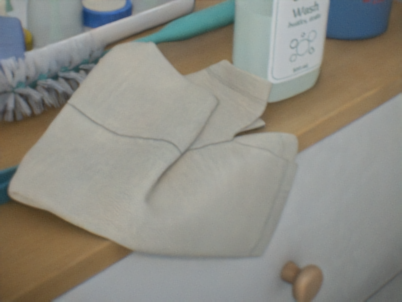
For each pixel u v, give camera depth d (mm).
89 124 637
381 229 865
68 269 529
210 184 604
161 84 690
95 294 567
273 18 673
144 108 663
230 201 616
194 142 643
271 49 684
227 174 616
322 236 777
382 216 857
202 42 818
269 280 732
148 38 758
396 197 866
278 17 673
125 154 609
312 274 724
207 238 602
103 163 601
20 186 561
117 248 558
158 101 674
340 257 818
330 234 787
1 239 548
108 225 551
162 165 586
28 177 565
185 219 576
